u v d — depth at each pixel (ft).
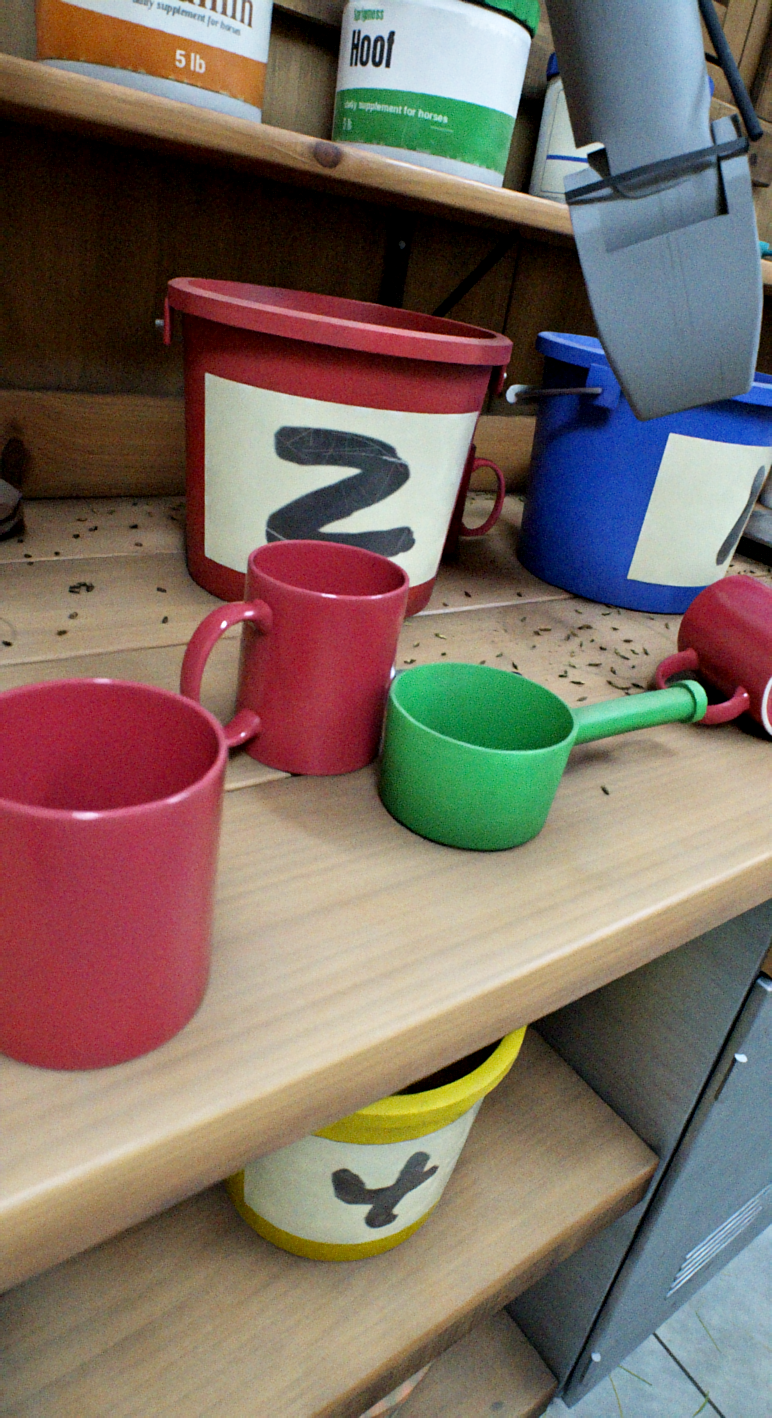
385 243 2.855
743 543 3.320
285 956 1.100
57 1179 0.803
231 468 1.901
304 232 2.680
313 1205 2.022
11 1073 0.889
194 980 0.957
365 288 2.887
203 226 2.498
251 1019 1.003
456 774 1.292
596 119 1.336
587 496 2.429
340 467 1.849
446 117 2.171
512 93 2.248
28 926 0.812
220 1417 1.832
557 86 2.627
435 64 2.115
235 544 1.978
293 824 1.347
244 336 1.755
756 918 2.201
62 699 0.970
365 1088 1.043
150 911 0.844
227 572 2.027
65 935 0.817
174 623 1.919
